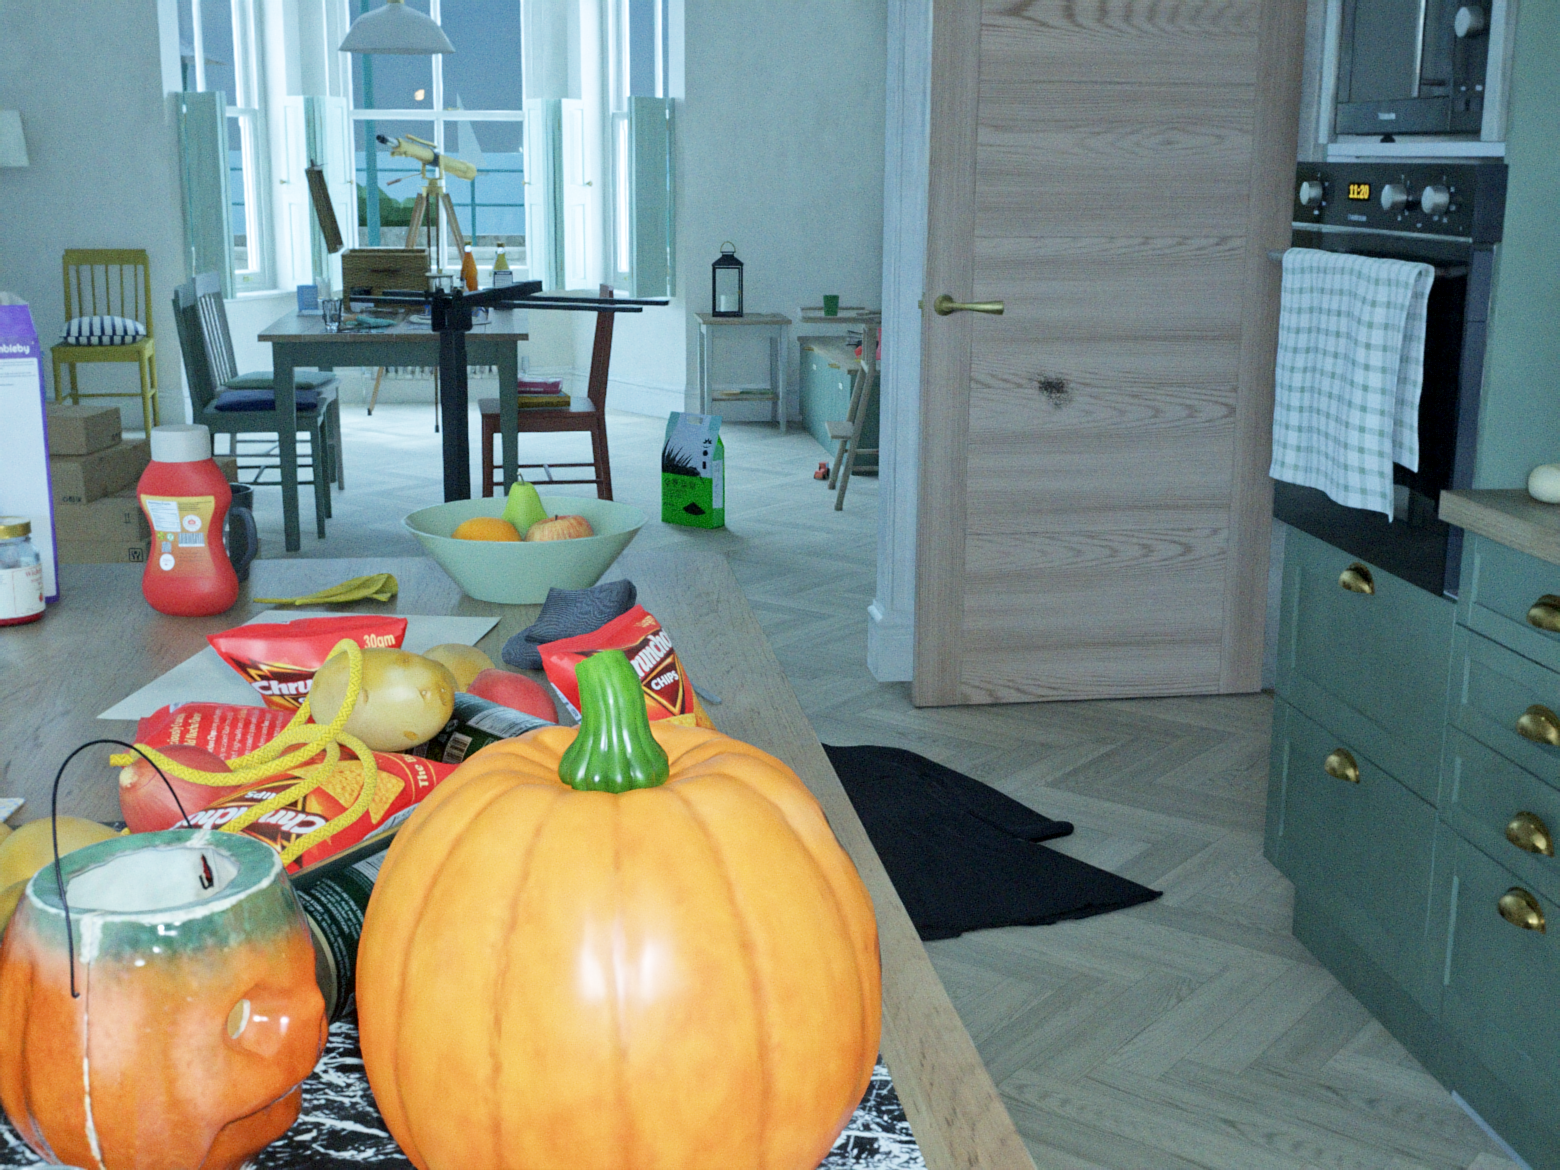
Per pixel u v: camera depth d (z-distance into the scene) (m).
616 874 0.731
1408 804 2.752
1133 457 4.641
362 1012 0.776
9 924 0.790
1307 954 3.266
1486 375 2.539
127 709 1.505
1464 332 2.511
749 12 9.289
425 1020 0.735
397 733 1.207
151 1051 0.760
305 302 7.169
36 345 1.799
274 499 7.445
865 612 5.682
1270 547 4.758
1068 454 4.610
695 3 9.245
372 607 1.850
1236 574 4.757
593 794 0.757
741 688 1.579
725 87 9.354
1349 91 2.924
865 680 4.947
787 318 9.248
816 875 0.773
